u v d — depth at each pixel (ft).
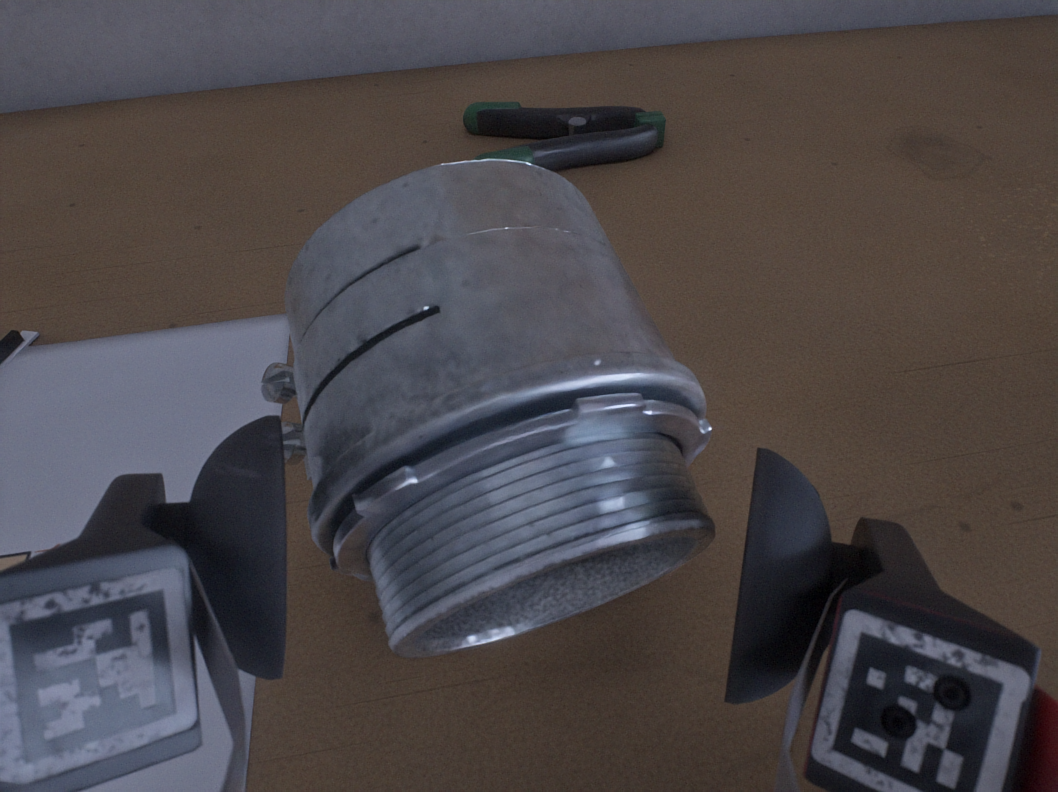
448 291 0.361
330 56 1.648
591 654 0.652
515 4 1.638
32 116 1.551
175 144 1.423
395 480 0.330
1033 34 1.736
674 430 0.387
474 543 0.331
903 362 0.913
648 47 1.721
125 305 1.047
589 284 0.384
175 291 1.068
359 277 0.386
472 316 0.352
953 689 0.236
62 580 0.227
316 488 0.368
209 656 0.259
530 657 0.651
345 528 0.362
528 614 0.484
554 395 0.333
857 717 0.255
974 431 0.827
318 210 1.222
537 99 1.521
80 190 1.302
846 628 0.260
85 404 0.900
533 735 0.602
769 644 0.308
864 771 0.251
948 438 0.821
